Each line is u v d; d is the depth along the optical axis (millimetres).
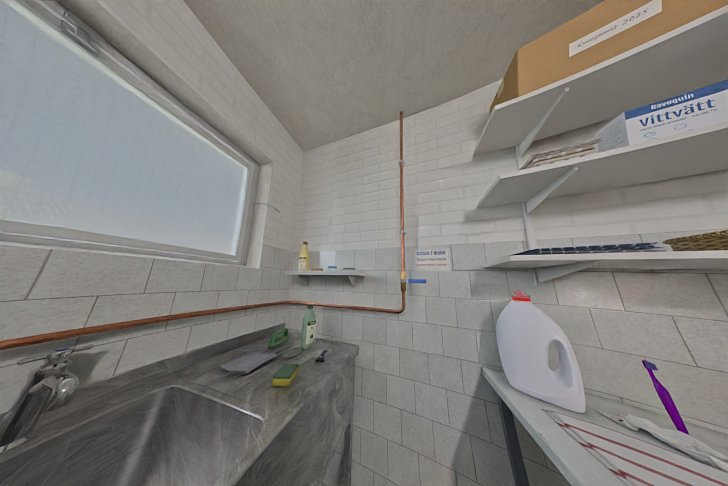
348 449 863
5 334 467
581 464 408
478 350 802
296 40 857
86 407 536
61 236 575
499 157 918
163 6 747
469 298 849
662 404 636
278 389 567
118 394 574
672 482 413
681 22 603
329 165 1364
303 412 496
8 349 470
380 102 1090
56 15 639
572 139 829
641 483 392
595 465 413
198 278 754
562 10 810
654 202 715
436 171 1029
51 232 565
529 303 650
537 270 760
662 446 503
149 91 754
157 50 709
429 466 803
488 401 763
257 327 1016
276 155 1205
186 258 812
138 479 549
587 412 570
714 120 606
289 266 1284
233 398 523
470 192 938
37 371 460
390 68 934
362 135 1291
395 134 1183
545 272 718
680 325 648
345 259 1151
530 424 486
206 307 779
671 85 701
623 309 684
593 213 757
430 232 978
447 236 941
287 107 1144
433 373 850
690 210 690
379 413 910
